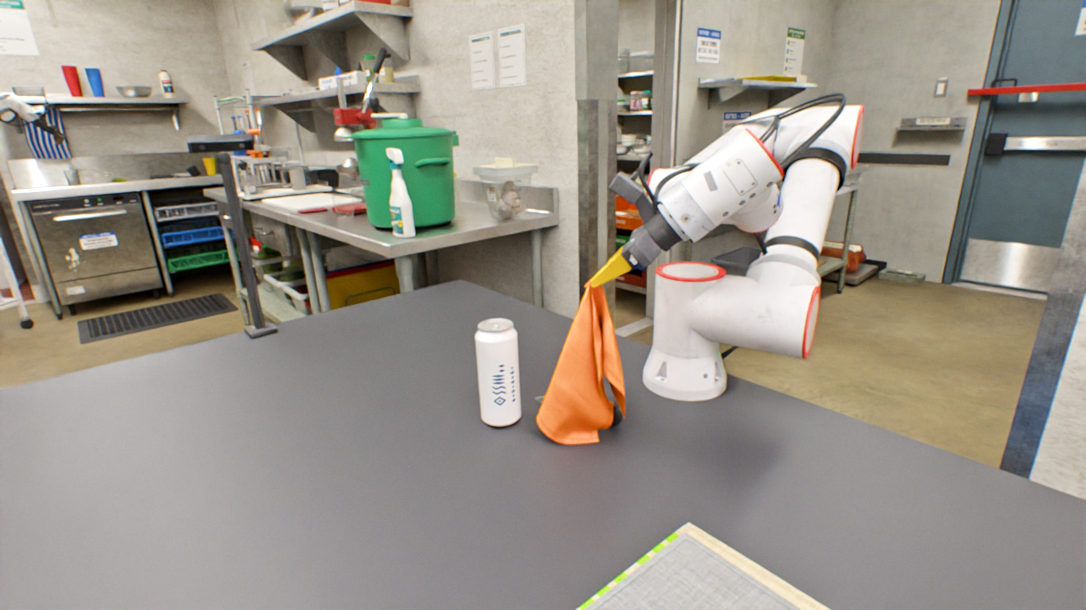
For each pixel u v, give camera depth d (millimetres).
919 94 3854
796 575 569
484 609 541
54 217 3672
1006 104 3609
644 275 3625
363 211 2169
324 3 2648
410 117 2619
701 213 687
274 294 3393
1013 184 3678
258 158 2938
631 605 535
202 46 4578
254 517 680
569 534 636
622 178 710
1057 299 1057
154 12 4320
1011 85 3568
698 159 876
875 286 3994
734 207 688
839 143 972
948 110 3755
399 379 1037
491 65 2126
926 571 569
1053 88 3309
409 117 2615
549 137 1988
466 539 633
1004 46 3513
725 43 3228
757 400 921
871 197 4234
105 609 554
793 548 605
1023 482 700
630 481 725
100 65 4171
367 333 1273
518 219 1956
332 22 2699
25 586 586
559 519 660
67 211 3710
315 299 2431
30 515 696
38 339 3462
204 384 1042
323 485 736
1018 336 3048
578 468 756
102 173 4293
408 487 727
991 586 549
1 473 785
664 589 552
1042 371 1100
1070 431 1092
